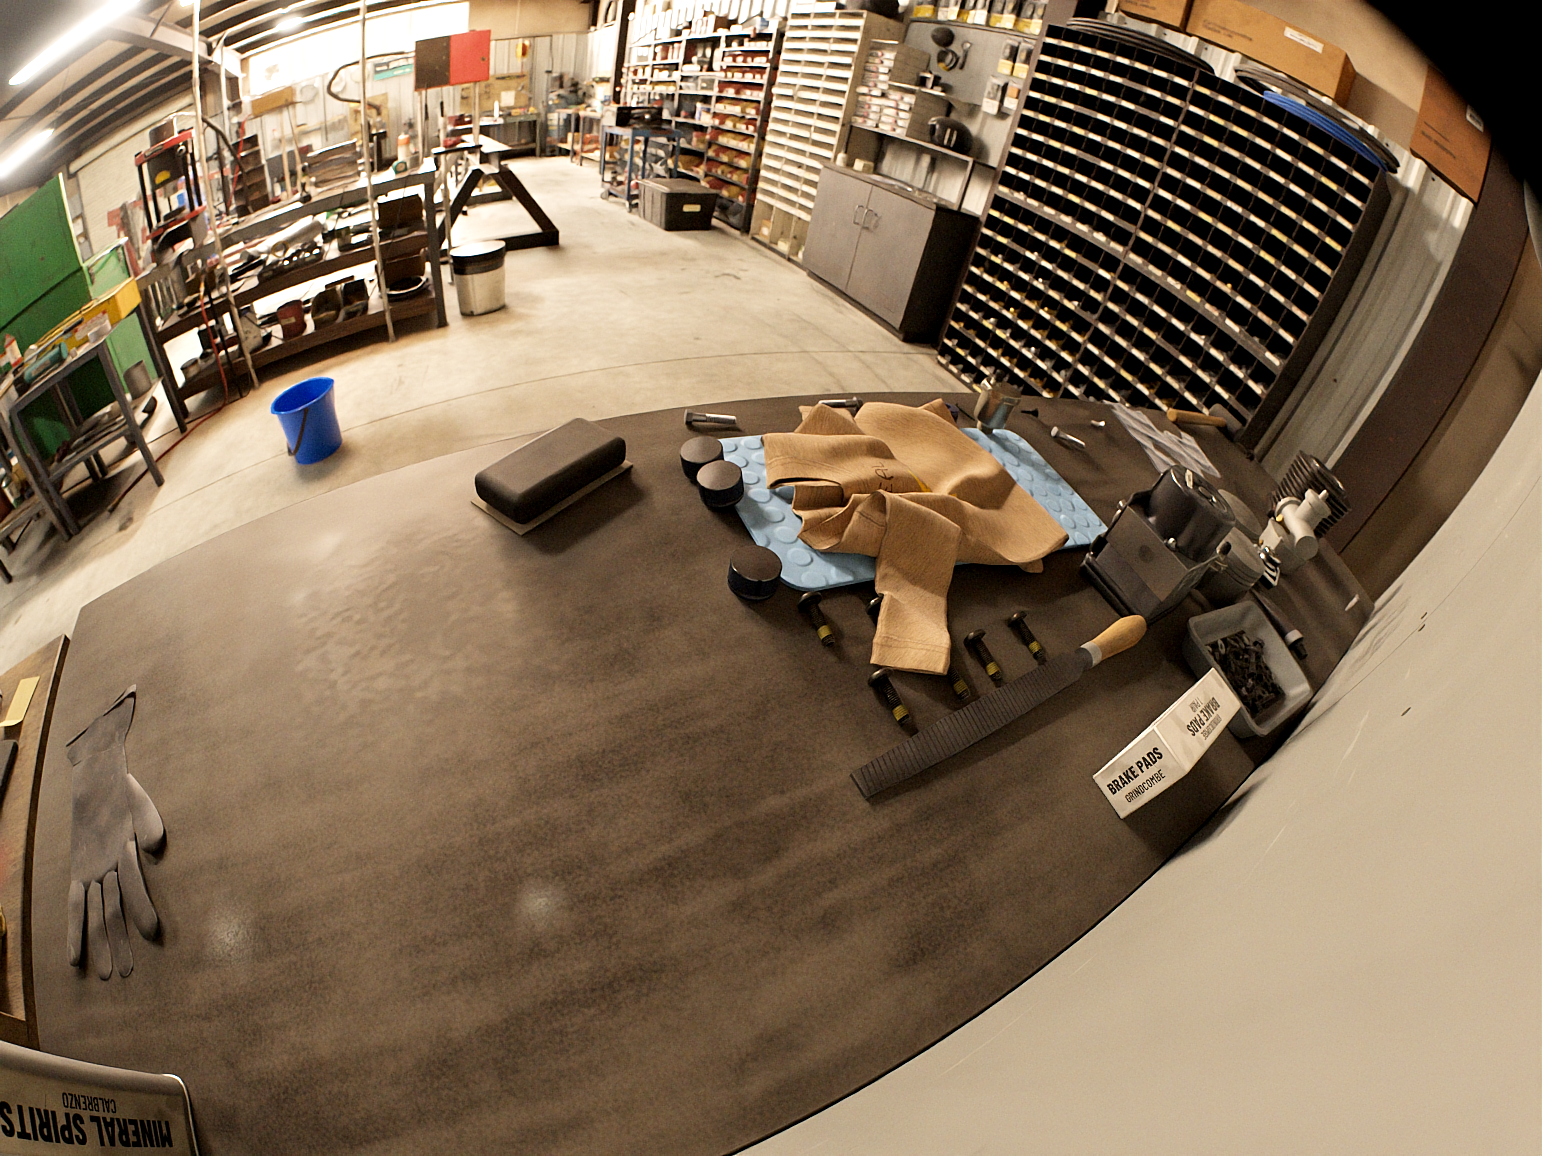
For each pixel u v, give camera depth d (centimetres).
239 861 28.3
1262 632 51.6
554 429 47.1
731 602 43.1
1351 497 123.8
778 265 346.2
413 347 234.7
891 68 190.9
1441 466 90.4
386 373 219.8
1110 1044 14.1
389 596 39.7
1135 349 175.4
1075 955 29.6
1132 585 47.7
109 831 26.4
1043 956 32.4
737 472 46.5
